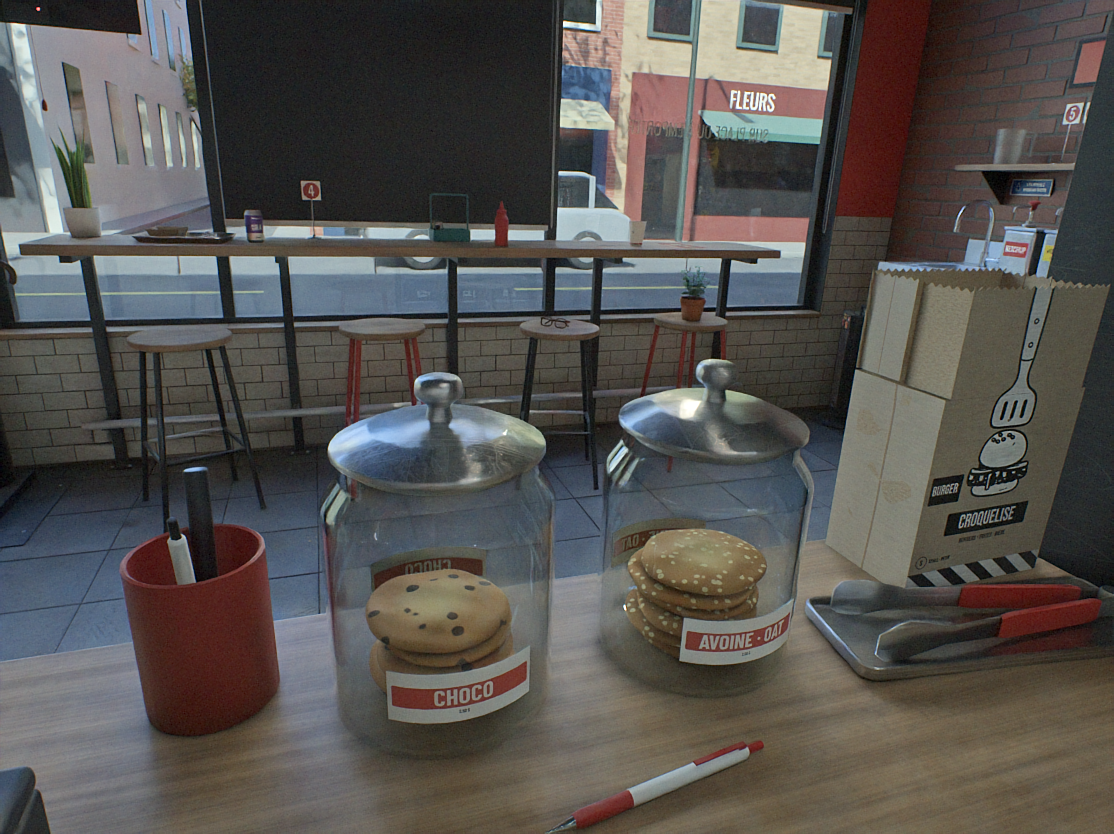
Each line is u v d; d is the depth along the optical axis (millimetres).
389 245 2886
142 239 2621
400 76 3015
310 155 2998
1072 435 648
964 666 491
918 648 503
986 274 635
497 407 3560
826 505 2919
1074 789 401
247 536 446
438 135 3136
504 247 2997
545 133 3283
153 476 2936
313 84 2921
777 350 4004
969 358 527
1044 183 3131
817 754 418
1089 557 641
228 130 2874
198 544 435
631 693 462
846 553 644
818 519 2789
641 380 3779
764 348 3970
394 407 3156
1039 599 564
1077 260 633
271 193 2994
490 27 3070
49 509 2610
